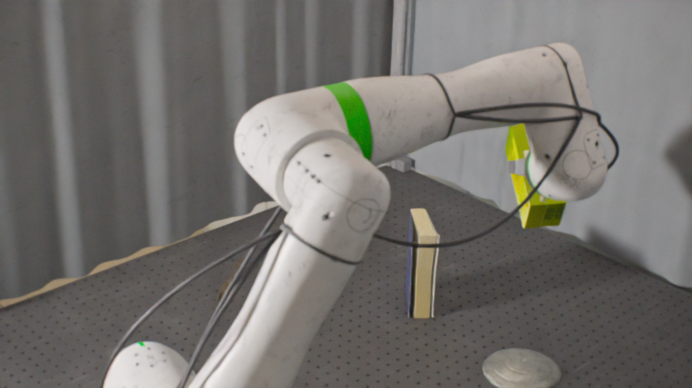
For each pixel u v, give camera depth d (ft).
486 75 5.389
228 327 7.159
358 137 5.060
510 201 8.635
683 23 7.191
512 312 7.388
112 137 7.503
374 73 8.965
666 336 7.168
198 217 8.259
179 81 7.684
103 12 7.134
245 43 7.973
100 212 7.678
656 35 7.340
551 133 5.511
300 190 4.618
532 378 6.655
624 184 7.851
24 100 6.973
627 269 7.921
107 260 7.856
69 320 7.187
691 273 7.673
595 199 8.081
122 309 7.318
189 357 6.855
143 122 7.652
